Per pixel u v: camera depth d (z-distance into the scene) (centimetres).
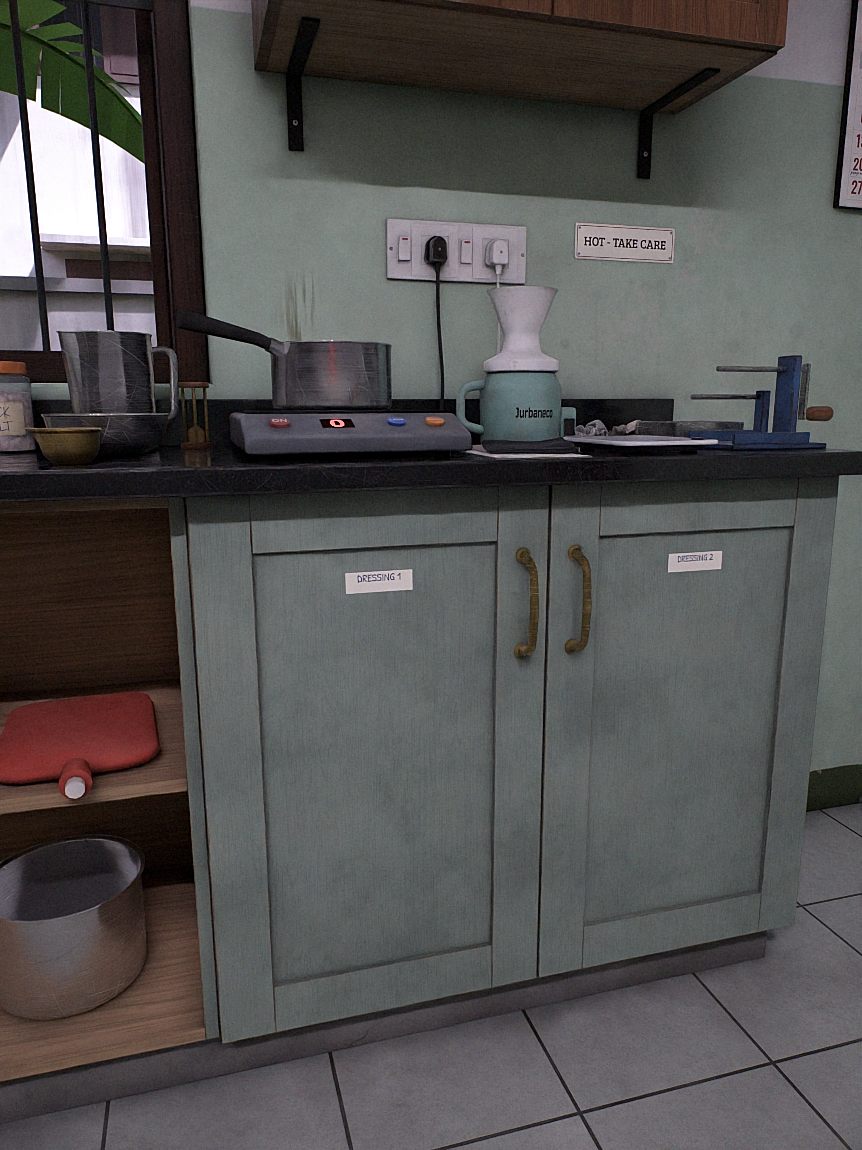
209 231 129.4
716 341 157.9
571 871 117.7
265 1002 108.2
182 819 145.2
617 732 116.1
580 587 109.0
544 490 104.8
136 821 142.9
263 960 106.9
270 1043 115.3
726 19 116.2
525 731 111.0
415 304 140.6
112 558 133.2
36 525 129.0
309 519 97.2
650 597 113.2
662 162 147.8
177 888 140.1
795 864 129.4
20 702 128.7
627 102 140.4
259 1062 115.5
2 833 137.0
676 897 125.1
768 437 117.1
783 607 119.8
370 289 138.0
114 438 99.5
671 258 151.7
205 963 106.8
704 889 126.3
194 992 115.2
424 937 114.0
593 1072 114.7
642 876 122.5
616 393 154.2
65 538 130.6
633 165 146.4
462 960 115.6
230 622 97.0
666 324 154.3
